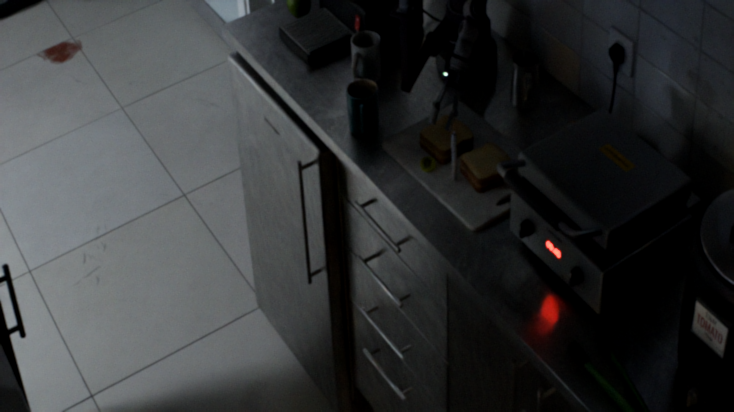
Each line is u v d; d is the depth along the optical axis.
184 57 5.035
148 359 3.697
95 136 4.638
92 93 4.878
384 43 3.176
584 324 2.341
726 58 2.401
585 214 2.279
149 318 3.838
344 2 3.179
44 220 4.258
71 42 5.210
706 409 2.071
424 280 2.731
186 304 3.879
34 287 3.983
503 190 2.657
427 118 2.883
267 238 3.488
